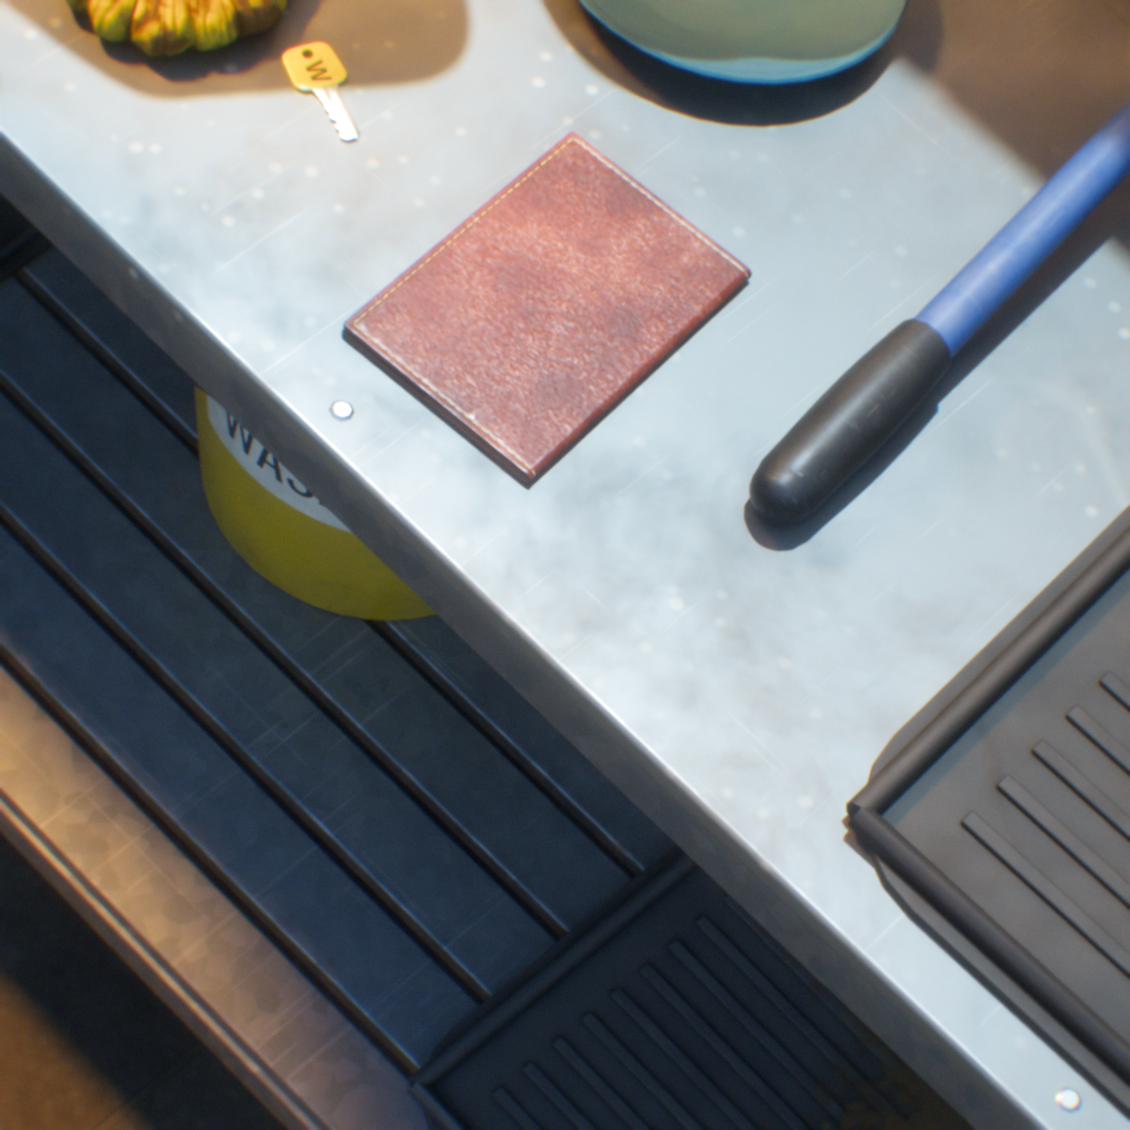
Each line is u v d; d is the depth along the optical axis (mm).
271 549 1687
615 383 1187
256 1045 1586
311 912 1631
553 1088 1599
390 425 1165
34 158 1195
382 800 1673
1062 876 1118
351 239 1206
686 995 1645
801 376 1216
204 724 1967
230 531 1718
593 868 1678
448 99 1252
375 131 1236
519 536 1151
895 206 1271
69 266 1810
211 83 1232
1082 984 1097
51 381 1766
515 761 1999
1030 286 1264
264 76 1239
